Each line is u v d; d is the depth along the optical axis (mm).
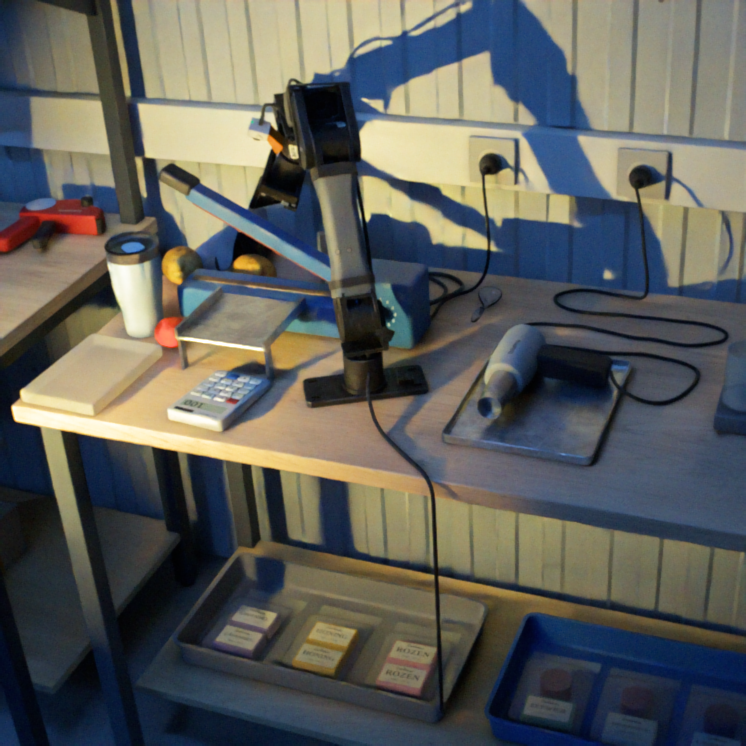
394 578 2625
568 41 2047
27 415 1948
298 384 1957
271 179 2204
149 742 2476
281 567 2605
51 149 2556
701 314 2082
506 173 2159
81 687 2620
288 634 2489
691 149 2030
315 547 2849
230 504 2880
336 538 2802
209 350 2069
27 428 2996
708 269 2164
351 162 1849
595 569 2577
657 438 1771
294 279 2283
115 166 2389
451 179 2218
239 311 2042
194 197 2061
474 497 1703
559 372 1886
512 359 1847
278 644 2466
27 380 2922
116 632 2235
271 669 2343
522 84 2120
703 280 2177
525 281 2224
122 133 2350
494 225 2269
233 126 2327
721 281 2159
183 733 2492
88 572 2133
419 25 2134
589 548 2562
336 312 1900
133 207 2424
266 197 2260
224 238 2324
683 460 1721
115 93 2308
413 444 1793
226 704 2335
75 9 2171
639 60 2026
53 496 3094
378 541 2760
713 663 2312
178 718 2529
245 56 2279
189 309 2152
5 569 2713
